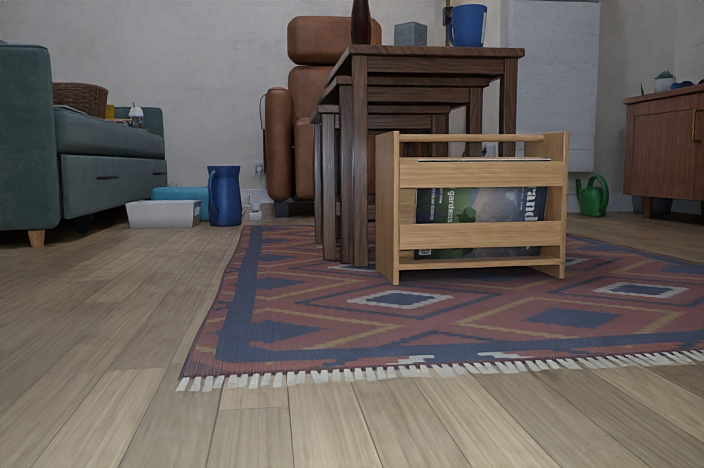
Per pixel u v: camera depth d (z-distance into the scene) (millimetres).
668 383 638
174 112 3629
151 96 3601
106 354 750
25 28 3464
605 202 2599
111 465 471
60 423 549
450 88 1398
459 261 1168
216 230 2184
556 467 464
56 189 1761
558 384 638
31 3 3453
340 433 525
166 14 3560
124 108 3511
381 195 1234
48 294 1106
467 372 676
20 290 1144
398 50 1301
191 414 567
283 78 3695
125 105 3586
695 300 1003
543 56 2681
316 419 554
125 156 2652
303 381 649
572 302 993
